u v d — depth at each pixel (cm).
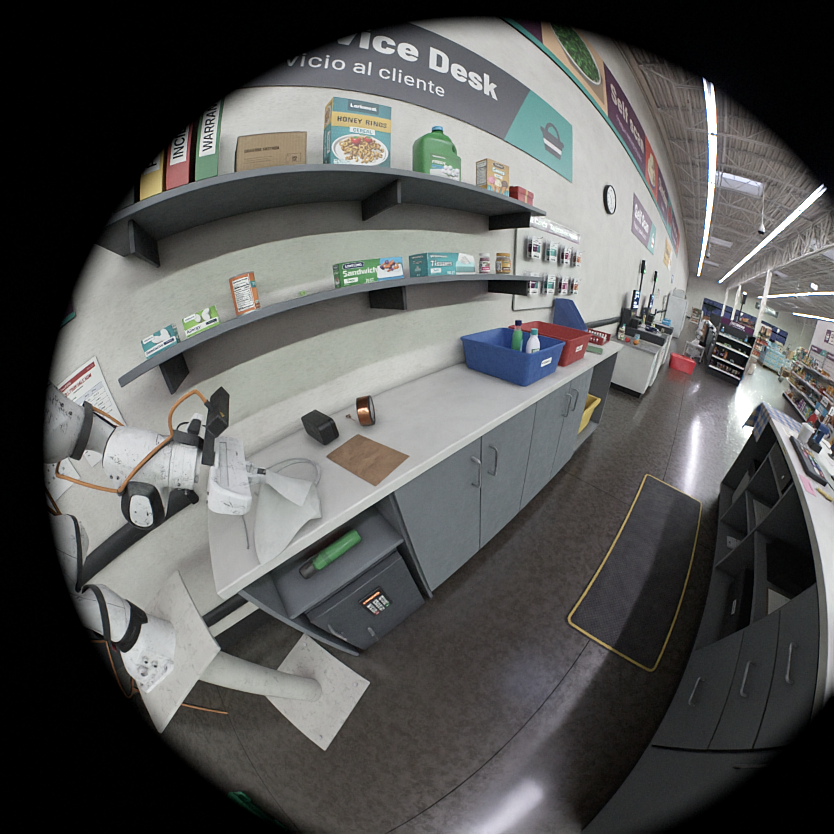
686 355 555.7
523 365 101.4
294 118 23.6
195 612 31.2
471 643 102.6
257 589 49.0
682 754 28.0
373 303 81.2
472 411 91.7
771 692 19.7
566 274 166.6
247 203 31.0
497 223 97.1
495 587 127.1
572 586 125.2
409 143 53.3
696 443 230.6
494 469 97.8
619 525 156.1
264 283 52.6
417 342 108.0
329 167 31.3
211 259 36.2
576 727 65.5
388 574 84.3
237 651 75.9
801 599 31.2
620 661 88.2
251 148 17.2
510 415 93.9
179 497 50.3
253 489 58.8
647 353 273.6
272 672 53.4
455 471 84.8
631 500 173.0
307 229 52.9
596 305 236.1
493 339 133.9
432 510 84.5
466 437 79.7
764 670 28.2
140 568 37.9
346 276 58.0
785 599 50.7
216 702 47.1
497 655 97.6
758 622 45.6
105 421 14.5
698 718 37.3
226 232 35.1
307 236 54.3
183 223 21.4
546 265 144.8
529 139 80.3
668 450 220.8
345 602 72.1
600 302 241.3
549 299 164.7
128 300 20.6
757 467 130.2
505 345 139.3
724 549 116.3
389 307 75.7
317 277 64.4
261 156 20.3
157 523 21.1
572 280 171.5
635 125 128.9
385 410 92.9
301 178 30.9
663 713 60.5
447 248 93.7
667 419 269.6
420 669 90.9
